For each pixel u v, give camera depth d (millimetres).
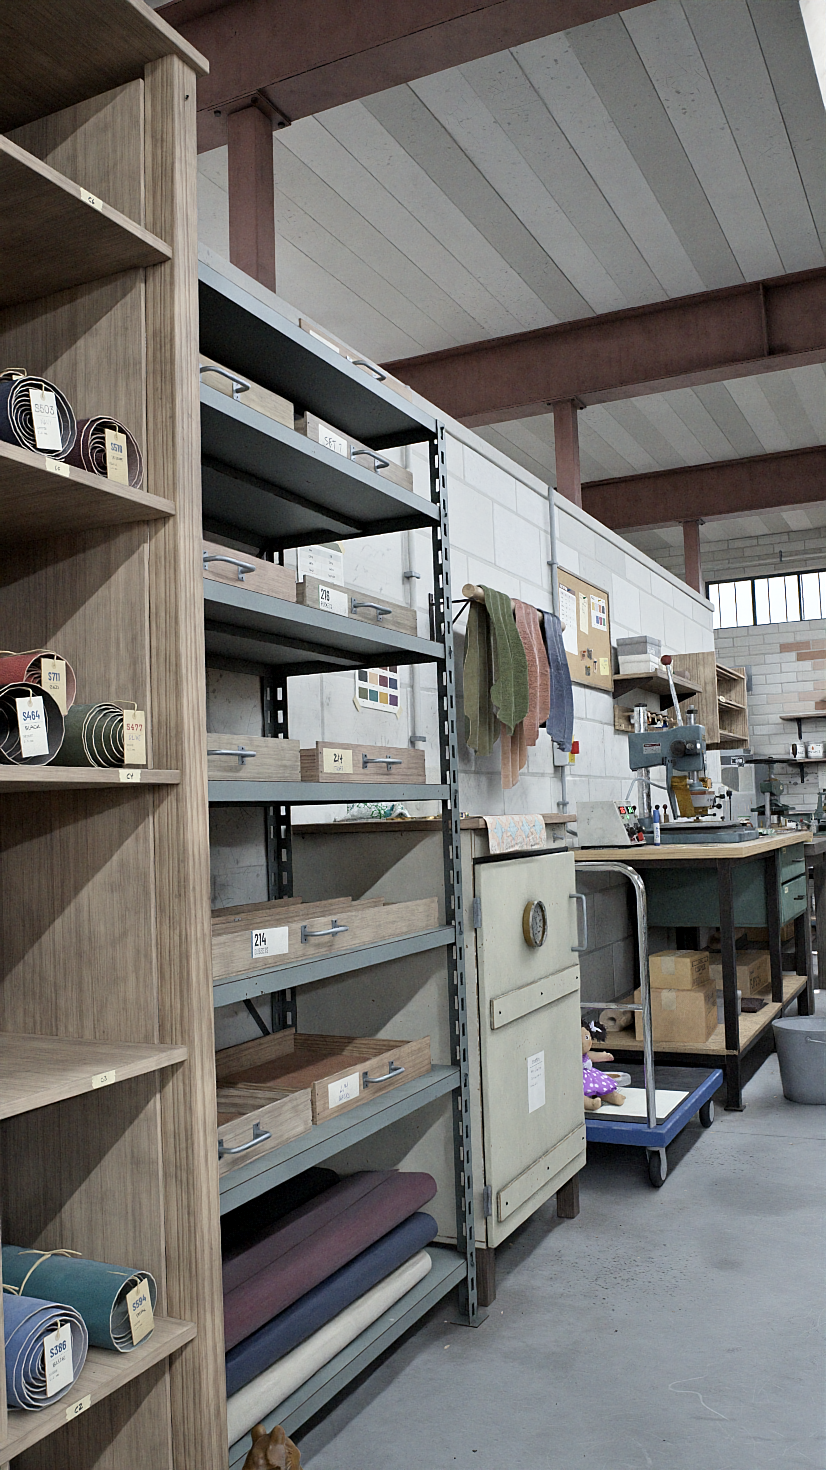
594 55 2998
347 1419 1877
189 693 1281
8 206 1171
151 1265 1251
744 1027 4101
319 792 1836
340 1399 1945
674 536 8544
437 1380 2002
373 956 1964
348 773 1995
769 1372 1977
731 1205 2836
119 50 1307
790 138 3402
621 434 6157
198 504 1316
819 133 3380
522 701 3379
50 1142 1322
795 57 3018
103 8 1235
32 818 1352
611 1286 2379
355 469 2007
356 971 2458
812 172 3595
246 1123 1676
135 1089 1270
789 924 5945
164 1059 1210
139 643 1291
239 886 2375
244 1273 1735
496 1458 1744
